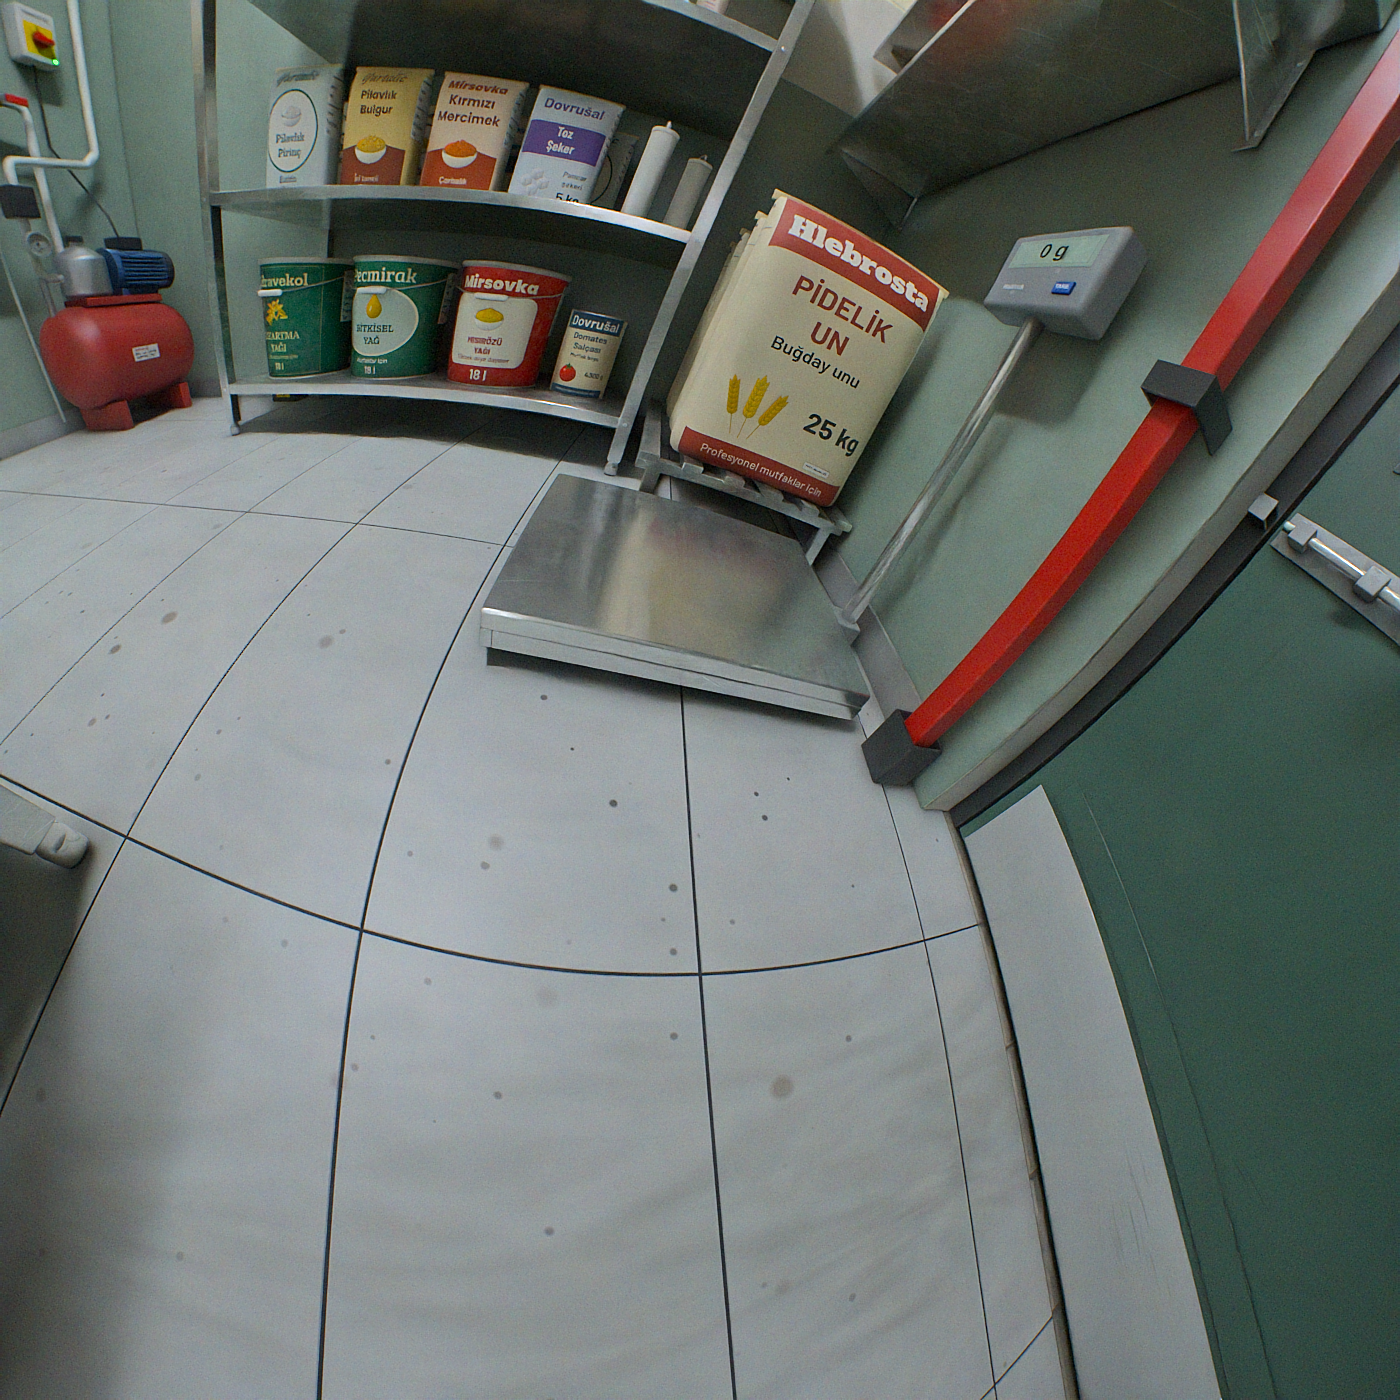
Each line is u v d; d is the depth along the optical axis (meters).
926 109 0.257
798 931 0.390
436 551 0.572
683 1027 0.291
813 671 0.556
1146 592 0.273
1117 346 0.248
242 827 0.230
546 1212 0.142
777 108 0.437
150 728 0.212
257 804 0.250
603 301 0.933
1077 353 0.308
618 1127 0.211
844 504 0.918
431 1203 0.119
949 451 0.500
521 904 0.320
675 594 0.559
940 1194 0.190
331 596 0.437
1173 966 0.196
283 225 0.420
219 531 0.404
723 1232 0.158
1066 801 0.394
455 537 0.612
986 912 0.466
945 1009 0.359
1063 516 0.379
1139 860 0.277
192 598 0.319
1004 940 0.418
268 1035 0.144
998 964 0.422
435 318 0.667
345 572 0.473
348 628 0.420
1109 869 0.309
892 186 0.552
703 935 0.359
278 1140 0.099
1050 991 0.320
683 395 0.820
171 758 0.215
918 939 0.420
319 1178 0.096
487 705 0.439
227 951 0.163
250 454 0.568
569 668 0.518
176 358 0.472
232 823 0.226
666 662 0.499
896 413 0.736
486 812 0.363
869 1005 0.347
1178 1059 0.145
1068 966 0.313
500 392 0.787
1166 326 0.180
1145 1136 0.130
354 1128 0.134
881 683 0.713
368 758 0.340
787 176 0.611
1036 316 0.302
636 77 0.311
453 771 0.374
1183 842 0.232
